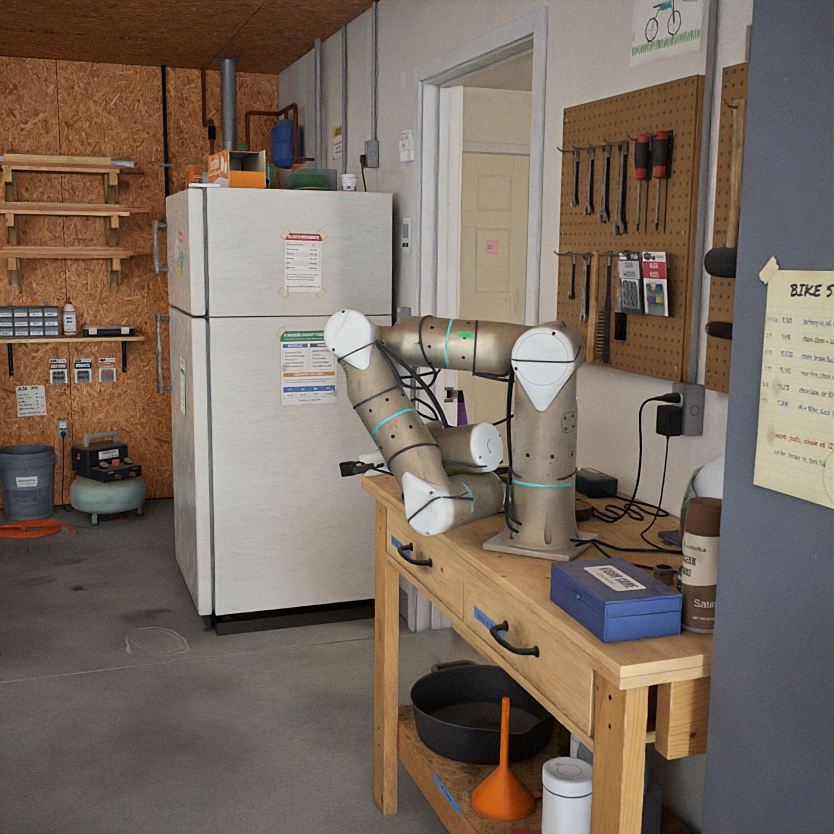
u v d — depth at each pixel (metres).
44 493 5.557
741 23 1.997
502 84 6.152
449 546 2.079
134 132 5.672
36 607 4.229
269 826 2.659
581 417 2.676
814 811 1.283
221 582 3.905
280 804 2.764
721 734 1.459
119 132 5.646
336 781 2.886
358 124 4.441
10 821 2.668
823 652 1.255
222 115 5.447
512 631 1.876
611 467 2.542
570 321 2.657
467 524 2.191
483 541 2.066
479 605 2.019
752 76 1.333
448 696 2.762
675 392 2.172
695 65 2.144
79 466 5.516
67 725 3.201
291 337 3.842
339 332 2.037
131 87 5.630
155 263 4.317
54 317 5.543
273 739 3.127
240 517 3.889
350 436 3.984
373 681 3.551
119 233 5.730
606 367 2.544
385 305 3.947
